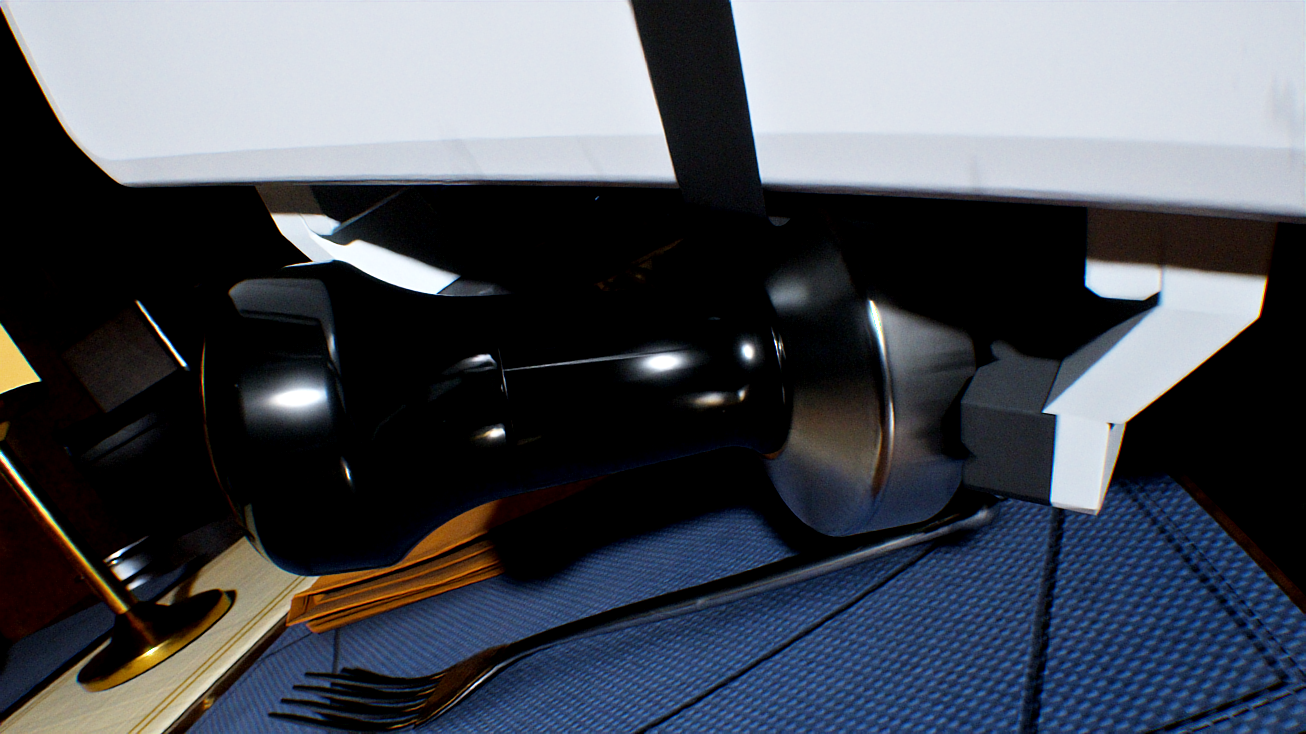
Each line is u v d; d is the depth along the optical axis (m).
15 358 0.411
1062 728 0.106
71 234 1.771
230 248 2.249
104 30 0.105
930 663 0.135
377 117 0.089
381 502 0.096
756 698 0.150
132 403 1.447
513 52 0.073
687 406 0.107
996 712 0.116
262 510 0.092
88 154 0.133
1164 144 0.050
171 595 0.582
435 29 0.076
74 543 0.420
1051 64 0.051
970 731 0.115
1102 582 0.131
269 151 0.104
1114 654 0.114
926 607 0.152
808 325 0.102
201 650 0.386
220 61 0.096
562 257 2.540
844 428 0.101
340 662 0.276
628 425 0.106
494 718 0.190
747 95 0.065
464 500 0.106
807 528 0.209
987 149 0.058
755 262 0.113
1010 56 0.052
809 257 0.102
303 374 0.091
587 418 0.104
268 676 0.296
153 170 0.125
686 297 0.113
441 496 0.103
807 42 0.059
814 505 0.115
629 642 0.196
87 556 0.422
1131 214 0.062
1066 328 0.092
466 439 0.101
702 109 0.066
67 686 0.450
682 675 0.171
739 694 0.154
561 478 0.110
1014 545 0.156
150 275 1.931
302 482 0.091
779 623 0.172
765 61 0.062
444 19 0.075
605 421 0.105
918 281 0.095
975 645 0.134
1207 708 0.095
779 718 0.141
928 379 0.094
